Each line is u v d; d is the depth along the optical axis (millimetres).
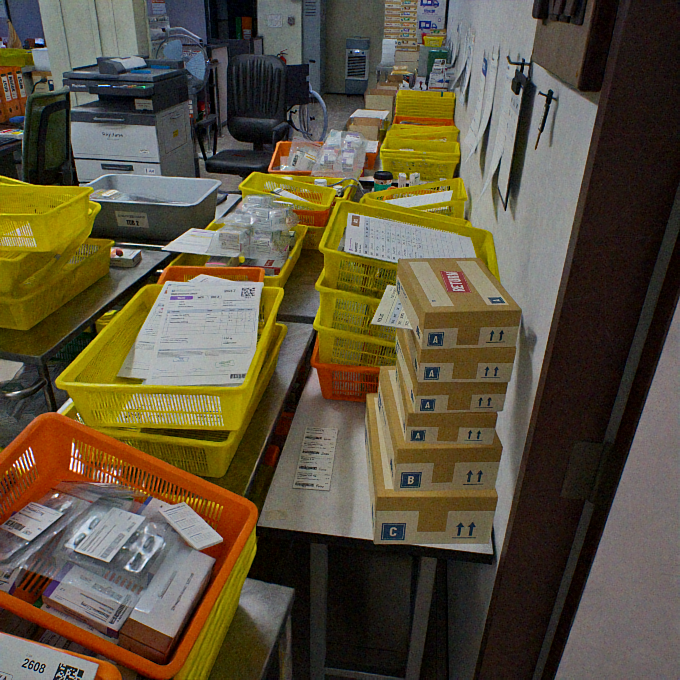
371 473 1113
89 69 3992
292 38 9647
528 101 1141
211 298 1376
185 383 1198
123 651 616
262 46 9721
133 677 688
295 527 1081
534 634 1012
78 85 3821
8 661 503
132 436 1074
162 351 1259
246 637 848
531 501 878
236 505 781
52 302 1664
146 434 1075
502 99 1526
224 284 1417
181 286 1412
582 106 740
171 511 751
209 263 1723
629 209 666
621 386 811
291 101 6831
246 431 1249
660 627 901
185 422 1069
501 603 987
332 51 10854
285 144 2891
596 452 821
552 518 888
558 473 848
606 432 848
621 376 764
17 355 1490
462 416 952
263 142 5003
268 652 830
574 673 973
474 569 1296
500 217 1387
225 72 8108
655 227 671
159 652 657
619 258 693
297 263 2041
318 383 1485
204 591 760
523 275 1036
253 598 904
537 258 931
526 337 962
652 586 863
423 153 2975
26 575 771
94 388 1020
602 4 626
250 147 7068
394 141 3241
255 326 1312
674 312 665
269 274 1831
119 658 612
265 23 9594
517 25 1383
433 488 1010
